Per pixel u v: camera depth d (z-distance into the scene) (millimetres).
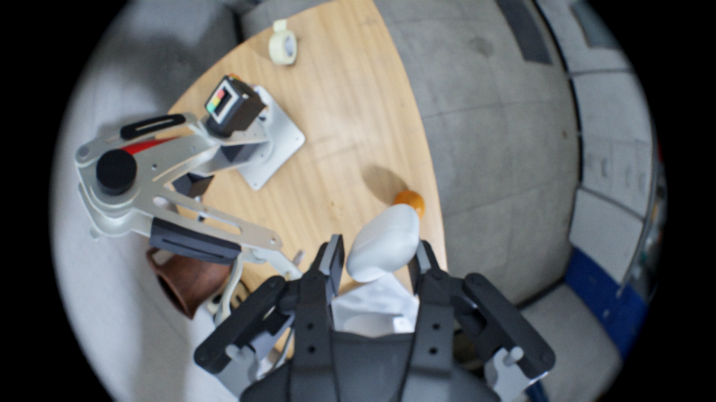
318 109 251
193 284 227
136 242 203
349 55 218
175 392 119
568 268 1077
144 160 72
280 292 74
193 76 391
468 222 1060
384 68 223
